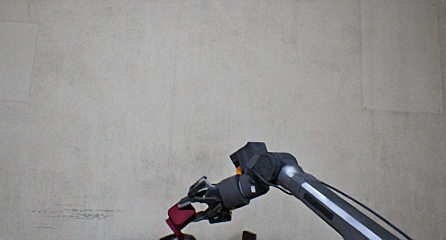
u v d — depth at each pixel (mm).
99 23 1073
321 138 1093
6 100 1008
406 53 1171
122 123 1033
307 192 417
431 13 1205
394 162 1107
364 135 1110
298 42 1135
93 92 1038
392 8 1192
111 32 1072
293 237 1036
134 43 1075
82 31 1063
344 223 355
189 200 593
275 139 1076
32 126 1004
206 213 611
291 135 1084
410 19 1193
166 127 1046
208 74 1085
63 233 969
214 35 1107
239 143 1062
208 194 582
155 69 1069
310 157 1080
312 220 1050
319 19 1155
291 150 1077
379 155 1105
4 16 1044
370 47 1160
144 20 1090
